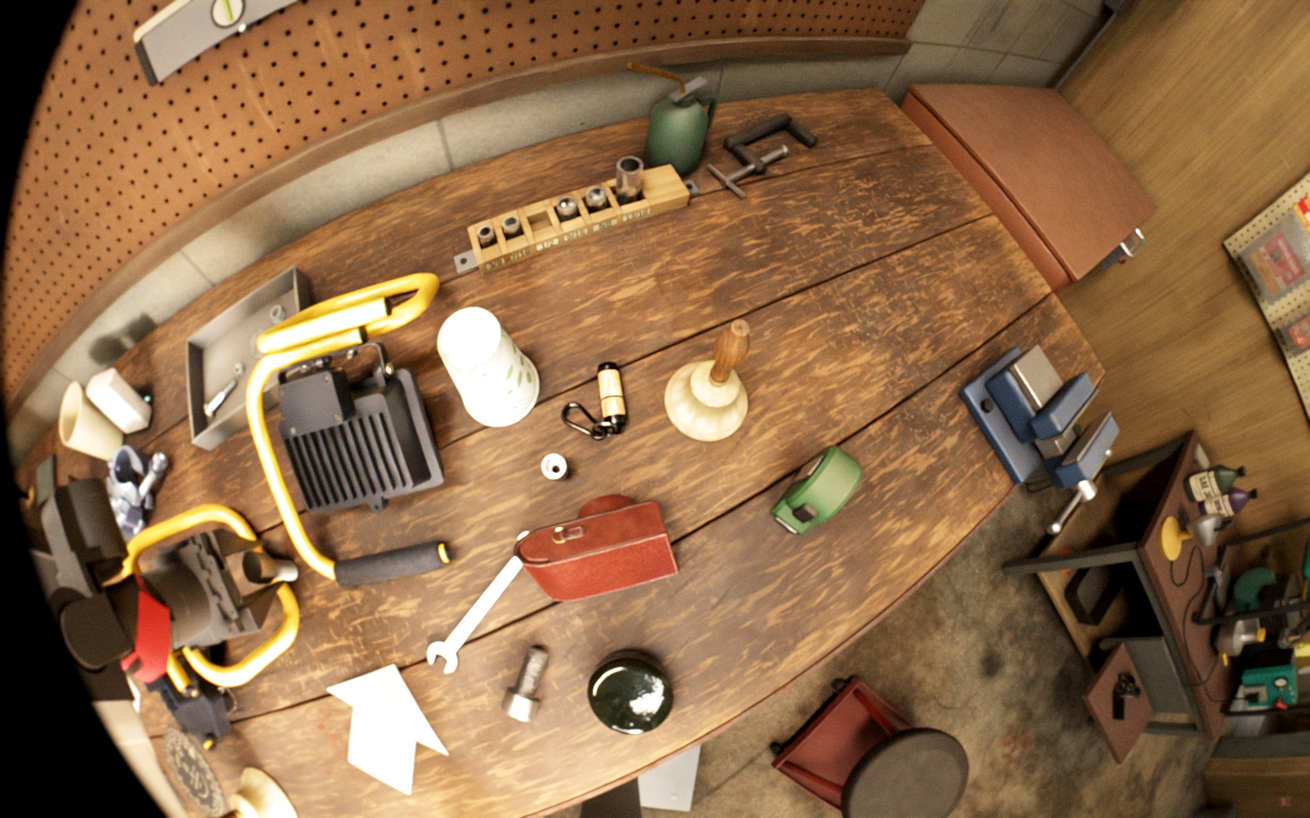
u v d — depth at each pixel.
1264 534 0.819
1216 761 1.052
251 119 0.229
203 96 0.163
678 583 0.377
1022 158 0.836
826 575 0.416
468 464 0.366
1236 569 0.966
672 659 0.343
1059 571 1.273
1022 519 1.529
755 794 0.893
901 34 0.711
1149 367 1.284
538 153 0.542
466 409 0.386
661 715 0.279
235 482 0.252
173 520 0.156
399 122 0.369
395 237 0.432
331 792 0.149
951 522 0.477
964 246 0.691
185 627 0.087
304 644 0.222
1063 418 0.461
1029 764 1.066
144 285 0.204
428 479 0.312
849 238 0.620
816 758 0.910
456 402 0.385
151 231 0.180
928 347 0.577
